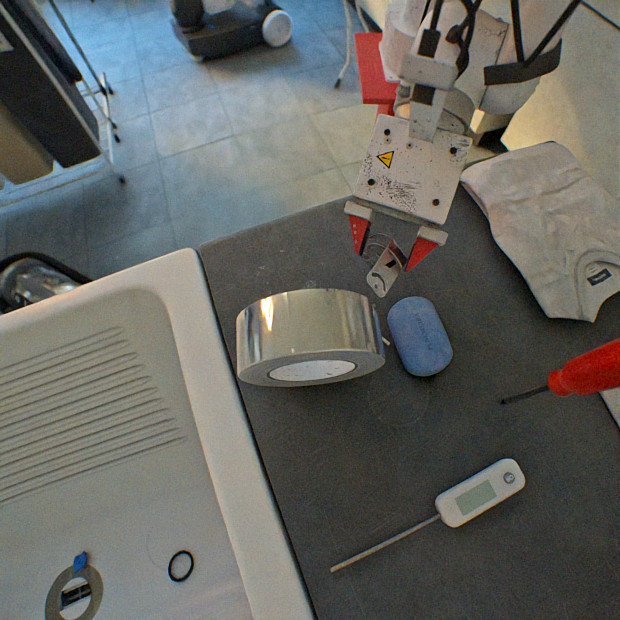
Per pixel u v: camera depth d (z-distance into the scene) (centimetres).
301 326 26.1
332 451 34.7
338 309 27.1
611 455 33.8
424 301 37.9
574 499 32.2
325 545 31.2
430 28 20.6
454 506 31.0
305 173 163.6
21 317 40.7
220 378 37.8
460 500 31.2
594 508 31.9
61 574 50.7
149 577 50.7
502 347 38.9
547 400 36.4
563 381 24.8
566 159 45.6
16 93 113.3
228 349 39.1
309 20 223.1
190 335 39.7
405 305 37.8
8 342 40.6
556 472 33.3
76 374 44.5
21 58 105.8
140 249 147.7
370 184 31.9
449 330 39.8
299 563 30.5
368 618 28.6
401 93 29.9
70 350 43.0
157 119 182.1
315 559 30.7
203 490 56.2
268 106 184.2
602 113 108.7
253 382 33.1
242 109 183.5
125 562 51.5
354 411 36.3
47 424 46.2
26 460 47.1
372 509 32.5
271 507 32.7
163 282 42.5
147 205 157.4
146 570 51.1
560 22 21.4
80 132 134.4
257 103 185.4
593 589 29.2
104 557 51.8
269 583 29.8
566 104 119.2
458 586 29.5
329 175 163.0
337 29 217.9
